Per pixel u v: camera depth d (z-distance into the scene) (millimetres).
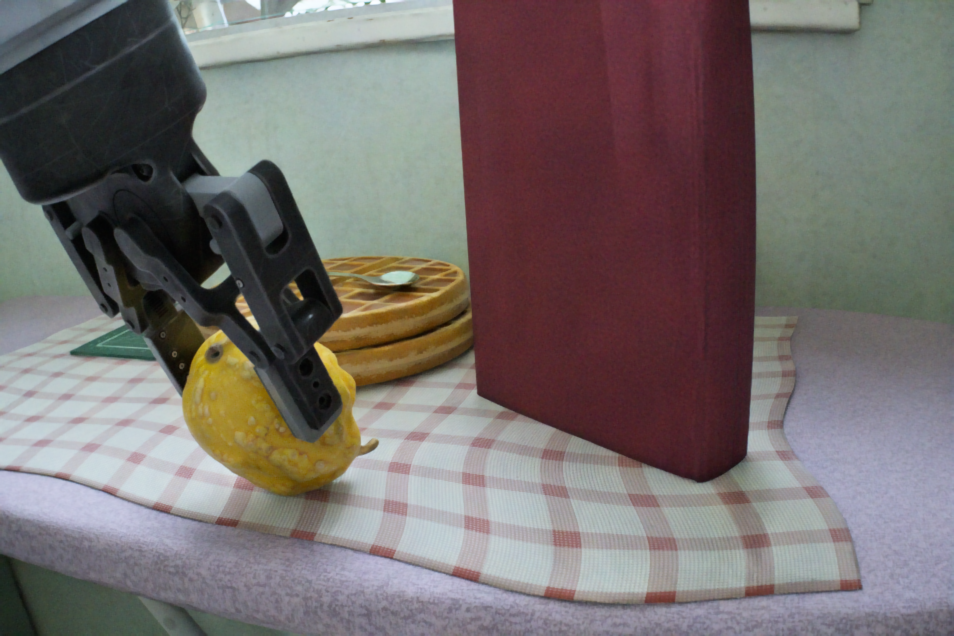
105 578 295
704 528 282
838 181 570
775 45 556
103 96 211
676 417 317
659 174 298
